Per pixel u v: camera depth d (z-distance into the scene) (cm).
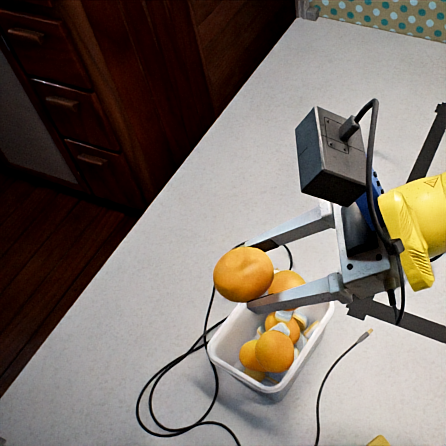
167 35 169.8
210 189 115.3
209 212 111.6
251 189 114.9
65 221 206.1
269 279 56.1
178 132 192.0
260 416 86.5
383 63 138.8
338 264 103.0
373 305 97.6
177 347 94.0
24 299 186.3
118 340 95.2
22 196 214.4
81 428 86.2
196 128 202.7
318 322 92.8
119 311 98.6
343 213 52.6
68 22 135.1
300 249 105.4
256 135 124.6
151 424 86.3
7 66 157.5
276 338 81.1
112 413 87.5
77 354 93.8
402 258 45.7
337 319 96.2
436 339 93.3
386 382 89.1
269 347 80.0
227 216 110.8
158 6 161.5
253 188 115.1
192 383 90.1
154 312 98.2
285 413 86.6
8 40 149.0
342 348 92.9
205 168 119.0
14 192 215.8
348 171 40.3
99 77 148.9
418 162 117.9
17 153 198.5
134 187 183.6
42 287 188.9
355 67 138.2
